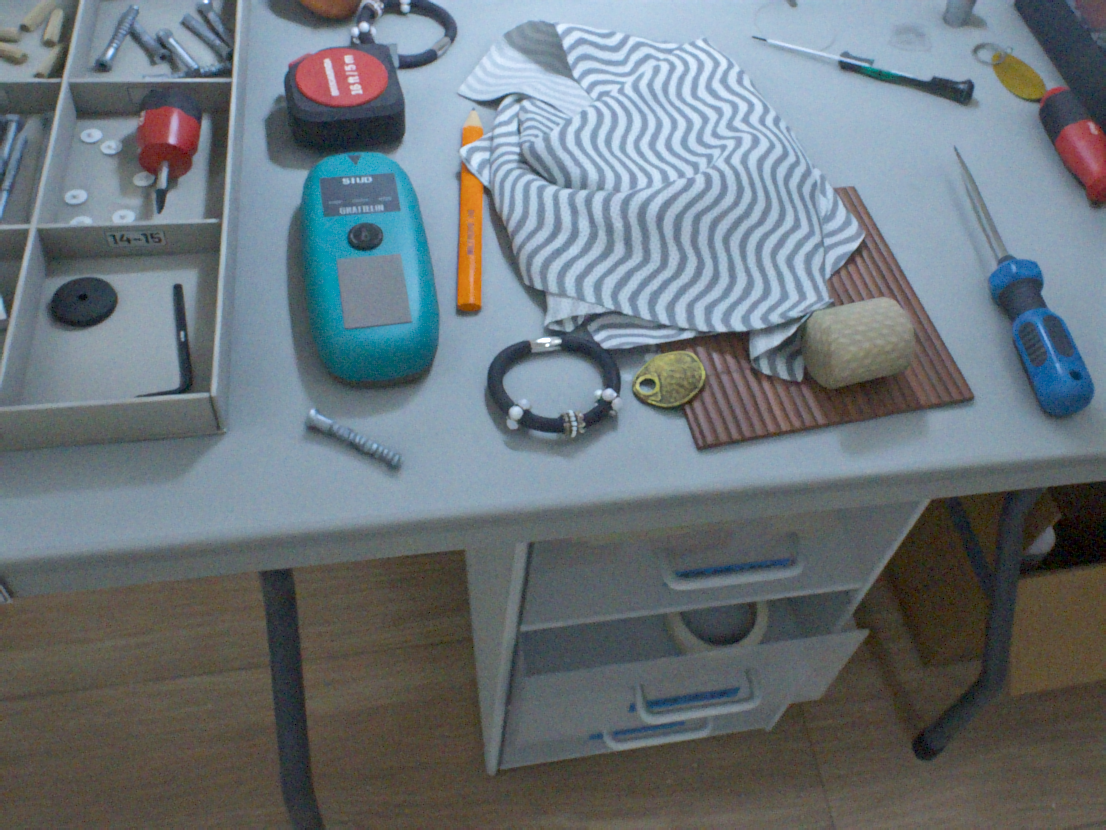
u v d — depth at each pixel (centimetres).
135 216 57.9
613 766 115.4
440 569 126.6
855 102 75.2
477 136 65.7
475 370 55.3
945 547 121.6
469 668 119.7
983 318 63.6
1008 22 85.2
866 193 69.2
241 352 53.8
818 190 65.1
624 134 65.2
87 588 48.6
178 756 109.2
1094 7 85.4
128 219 57.5
